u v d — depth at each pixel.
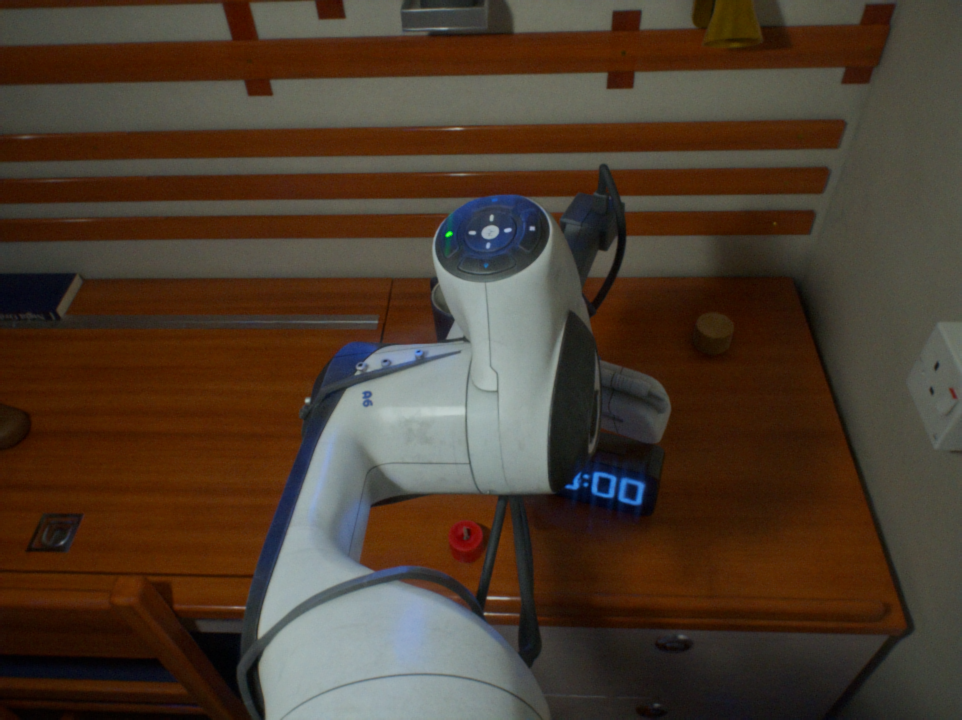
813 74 0.947
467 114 1.008
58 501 0.965
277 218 1.133
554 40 0.923
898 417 0.879
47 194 1.118
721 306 1.138
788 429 0.986
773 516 0.905
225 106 1.016
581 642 0.880
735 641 0.859
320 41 0.938
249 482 0.971
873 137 0.945
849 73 0.941
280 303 1.186
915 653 0.839
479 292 0.449
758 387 1.034
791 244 1.138
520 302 0.449
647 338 1.102
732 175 1.044
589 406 0.459
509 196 0.479
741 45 0.845
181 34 0.947
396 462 0.468
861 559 0.864
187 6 0.921
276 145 1.042
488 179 1.066
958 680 0.755
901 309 0.873
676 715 1.039
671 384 1.044
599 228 0.628
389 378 0.473
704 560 0.872
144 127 1.044
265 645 0.321
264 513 0.940
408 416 0.461
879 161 0.929
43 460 1.008
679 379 1.049
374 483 0.473
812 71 0.944
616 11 0.899
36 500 0.967
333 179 1.078
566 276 0.479
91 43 0.960
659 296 1.158
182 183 1.095
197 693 0.958
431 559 0.889
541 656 0.915
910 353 0.852
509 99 0.990
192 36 0.948
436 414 0.457
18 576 0.899
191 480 0.977
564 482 0.470
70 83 0.995
